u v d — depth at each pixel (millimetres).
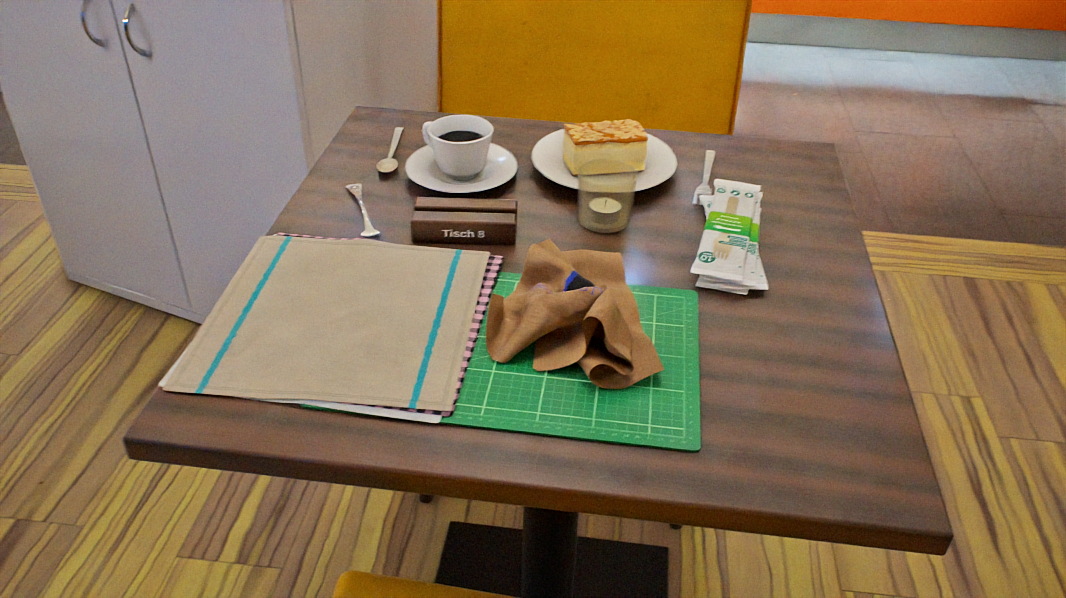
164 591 1515
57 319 2101
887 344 901
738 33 1568
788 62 3487
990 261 2385
